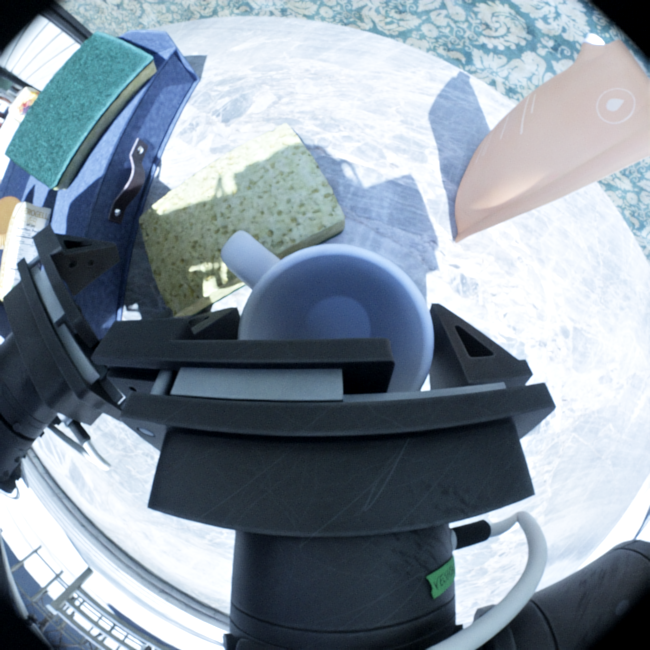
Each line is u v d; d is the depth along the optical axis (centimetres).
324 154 19.8
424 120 18.8
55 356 7.5
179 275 18.0
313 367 5.8
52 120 8.8
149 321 6.9
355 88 19.0
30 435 7.0
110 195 16.7
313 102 19.5
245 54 19.4
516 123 9.4
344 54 18.7
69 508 25.3
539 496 20.1
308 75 19.2
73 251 10.6
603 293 18.0
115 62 9.1
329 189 16.7
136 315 22.2
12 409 5.9
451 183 19.1
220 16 18.6
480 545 21.0
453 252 19.6
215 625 22.3
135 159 17.5
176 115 20.1
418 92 18.5
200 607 24.9
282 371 5.8
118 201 17.6
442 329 10.1
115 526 25.6
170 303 18.2
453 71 17.7
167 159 20.9
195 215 17.6
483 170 13.0
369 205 19.9
